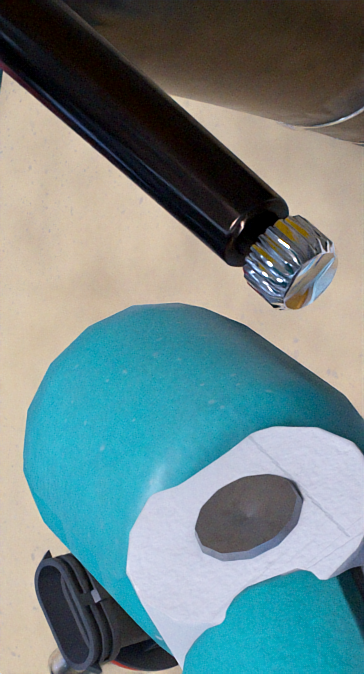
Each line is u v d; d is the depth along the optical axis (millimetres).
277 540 95
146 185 163
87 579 329
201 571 95
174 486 102
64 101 168
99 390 109
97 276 375
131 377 108
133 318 114
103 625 325
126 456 104
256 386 104
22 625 393
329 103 281
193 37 242
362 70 275
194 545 97
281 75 264
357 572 92
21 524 392
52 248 383
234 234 157
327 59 267
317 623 88
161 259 363
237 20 245
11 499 394
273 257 153
